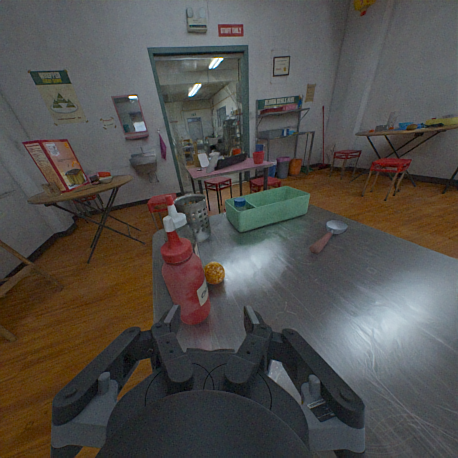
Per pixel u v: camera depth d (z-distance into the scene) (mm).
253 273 371
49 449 669
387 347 226
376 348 227
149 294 1291
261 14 2518
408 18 2264
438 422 168
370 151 3055
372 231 449
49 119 2340
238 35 2546
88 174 1782
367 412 179
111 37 2171
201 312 273
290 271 363
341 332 249
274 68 2885
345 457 68
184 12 2267
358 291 302
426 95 2287
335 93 3360
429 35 2141
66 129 2440
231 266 399
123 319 1132
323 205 2244
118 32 2170
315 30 2821
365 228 464
